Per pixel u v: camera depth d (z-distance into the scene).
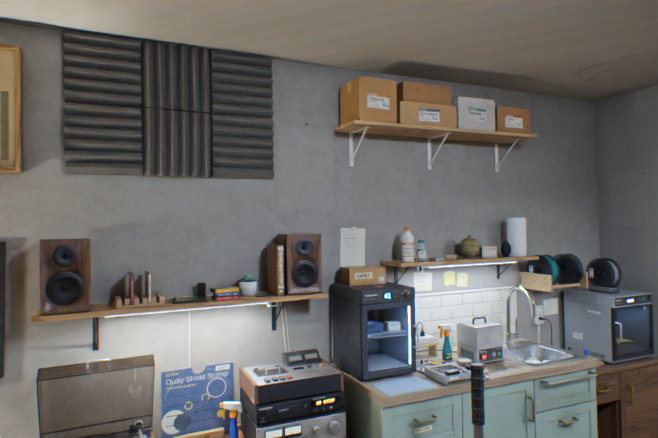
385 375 2.263
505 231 3.078
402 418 2.089
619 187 3.292
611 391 2.849
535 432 2.395
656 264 3.077
